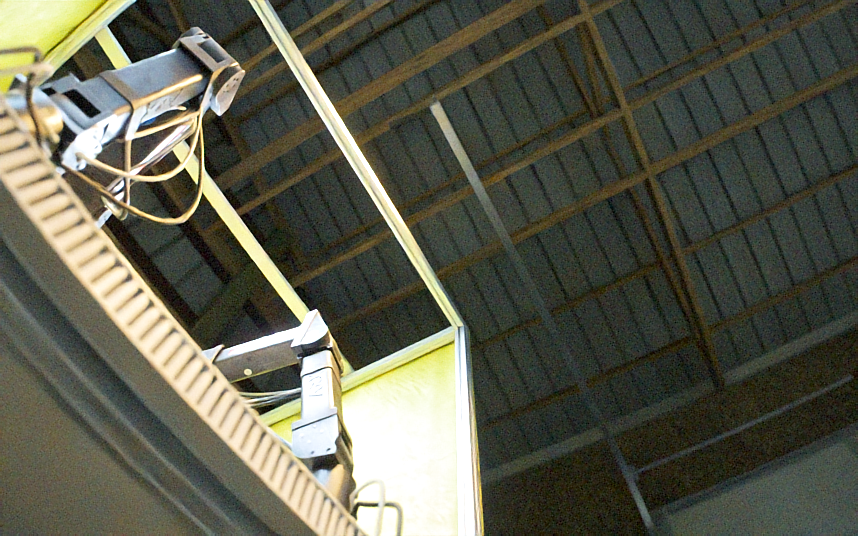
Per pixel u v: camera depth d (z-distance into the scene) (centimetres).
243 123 404.4
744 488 272.0
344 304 415.1
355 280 410.3
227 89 66.1
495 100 372.1
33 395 36.8
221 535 38.3
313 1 380.7
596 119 272.3
